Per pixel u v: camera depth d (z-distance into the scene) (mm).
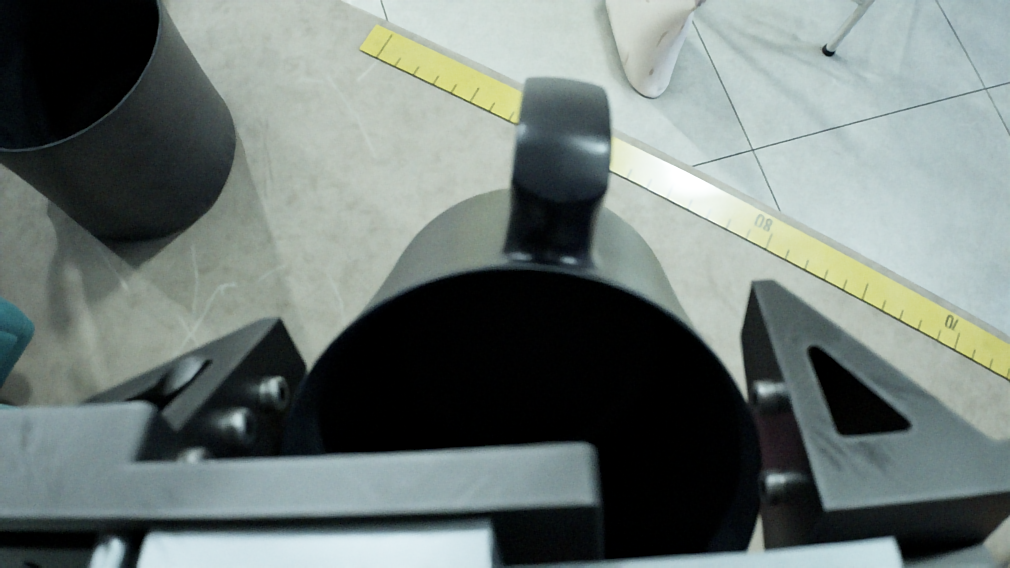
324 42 327
